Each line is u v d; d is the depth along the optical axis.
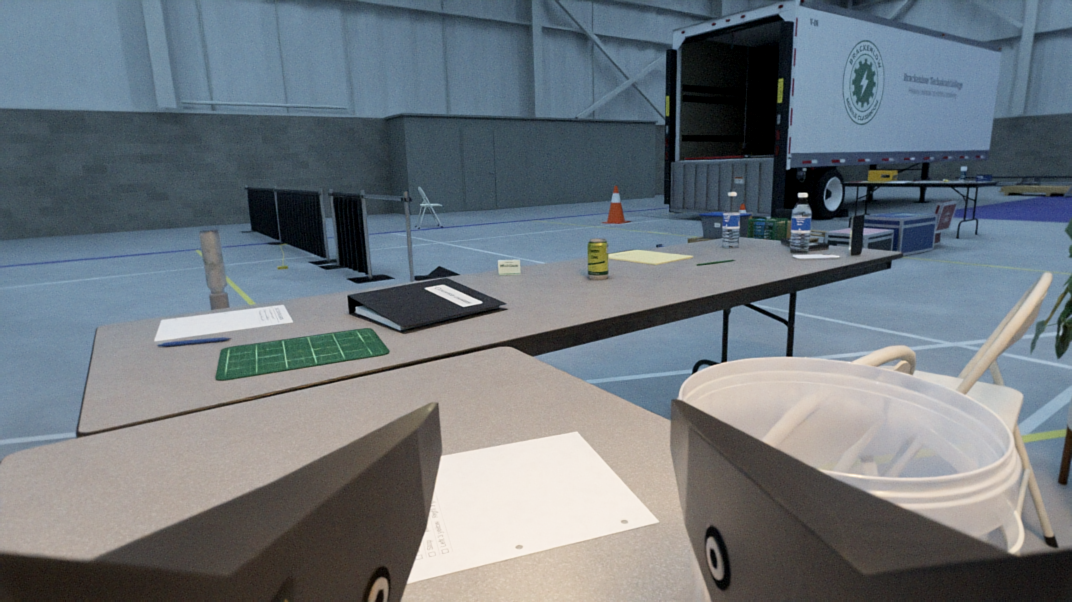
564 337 1.327
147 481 0.679
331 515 0.068
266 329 1.338
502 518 0.586
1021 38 21.578
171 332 1.333
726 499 0.077
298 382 0.990
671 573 0.501
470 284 1.797
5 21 11.103
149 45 12.028
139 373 1.059
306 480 0.072
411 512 0.090
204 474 0.691
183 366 1.091
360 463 0.078
